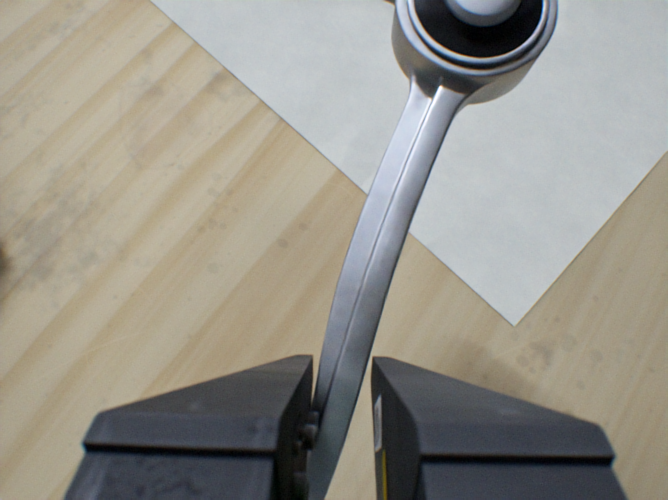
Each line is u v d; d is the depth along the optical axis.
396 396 0.090
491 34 0.149
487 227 0.330
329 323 0.150
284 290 0.317
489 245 0.326
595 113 0.358
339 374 0.142
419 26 0.152
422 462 0.064
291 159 0.346
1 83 0.366
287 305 0.314
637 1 0.391
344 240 0.328
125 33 0.380
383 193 0.155
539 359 0.303
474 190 0.338
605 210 0.334
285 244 0.327
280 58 0.372
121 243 0.327
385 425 0.108
